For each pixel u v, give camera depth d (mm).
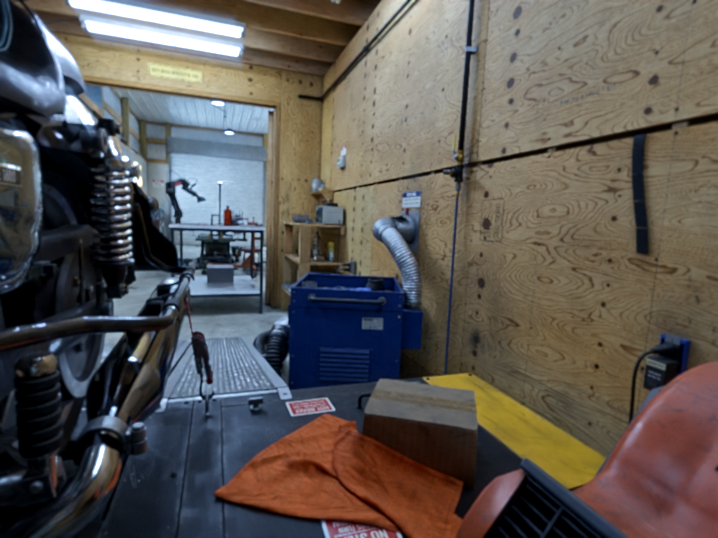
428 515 739
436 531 702
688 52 961
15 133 372
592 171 1207
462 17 1848
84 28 3203
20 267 375
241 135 13053
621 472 434
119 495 762
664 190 1012
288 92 4176
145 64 3731
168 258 1233
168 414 1076
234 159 12877
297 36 3357
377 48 2831
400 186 2474
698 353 941
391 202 2602
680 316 977
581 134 1244
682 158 973
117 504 738
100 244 713
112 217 709
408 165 2370
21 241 374
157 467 850
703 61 932
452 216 1926
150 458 880
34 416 348
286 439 977
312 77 4235
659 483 402
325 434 1008
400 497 785
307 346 1991
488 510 395
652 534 370
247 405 1147
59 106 457
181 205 12525
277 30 3273
